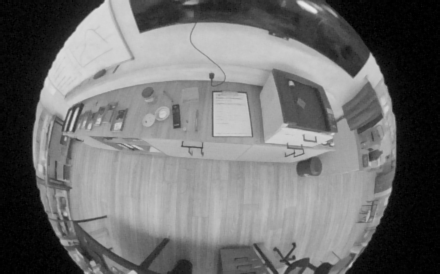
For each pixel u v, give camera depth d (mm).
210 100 733
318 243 1063
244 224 1241
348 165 722
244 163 1436
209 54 567
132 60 524
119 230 1127
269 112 593
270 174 1403
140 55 518
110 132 672
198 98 677
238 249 1088
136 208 1250
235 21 303
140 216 1225
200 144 814
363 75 245
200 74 670
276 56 512
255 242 1168
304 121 462
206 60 611
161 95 745
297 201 1302
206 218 1260
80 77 460
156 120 694
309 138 526
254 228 1224
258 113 716
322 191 1322
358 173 1366
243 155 1075
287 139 576
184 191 1339
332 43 213
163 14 249
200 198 1323
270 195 1334
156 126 684
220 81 779
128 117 701
